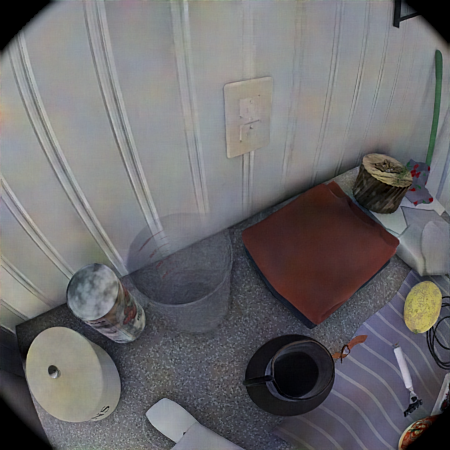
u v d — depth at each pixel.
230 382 0.320
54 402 0.224
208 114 0.302
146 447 0.248
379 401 0.271
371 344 0.334
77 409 0.226
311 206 0.451
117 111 0.240
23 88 0.157
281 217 0.424
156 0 0.166
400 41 0.336
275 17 0.233
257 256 0.389
